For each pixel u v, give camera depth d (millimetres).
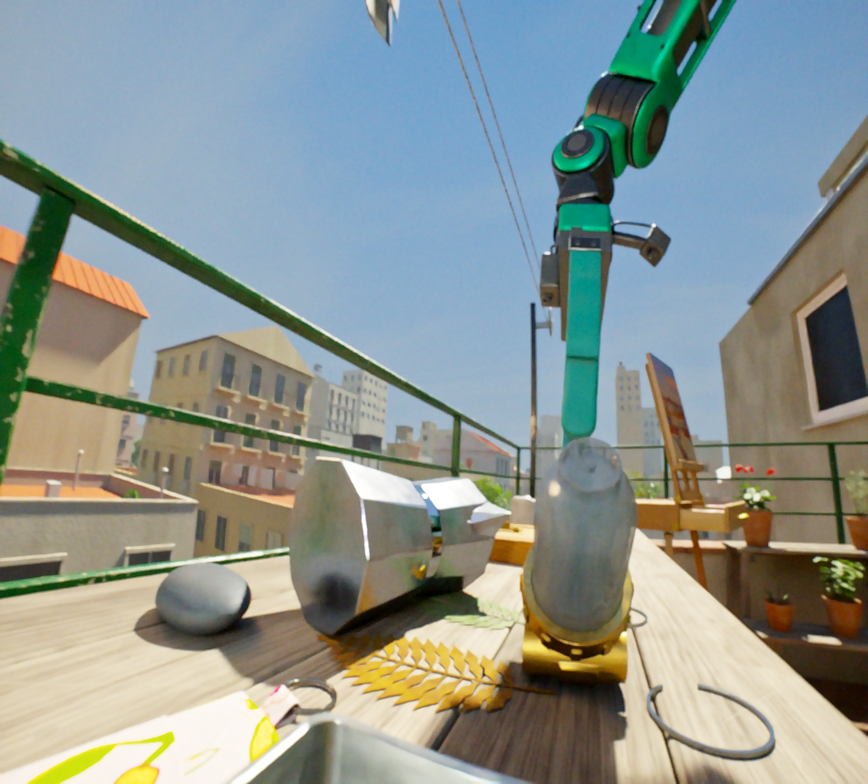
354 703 154
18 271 250
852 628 1111
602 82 357
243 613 195
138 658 152
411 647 218
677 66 327
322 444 662
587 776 115
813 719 131
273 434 549
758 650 199
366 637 225
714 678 173
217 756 105
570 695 169
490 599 332
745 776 107
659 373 1350
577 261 252
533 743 134
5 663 126
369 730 80
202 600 185
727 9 304
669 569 435
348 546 218
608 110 351
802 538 3089
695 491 1284
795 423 3249
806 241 2912
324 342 669
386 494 247
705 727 135
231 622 188
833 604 1164
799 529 3148
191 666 156
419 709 155
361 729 80
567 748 130
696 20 301
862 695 1225
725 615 263
